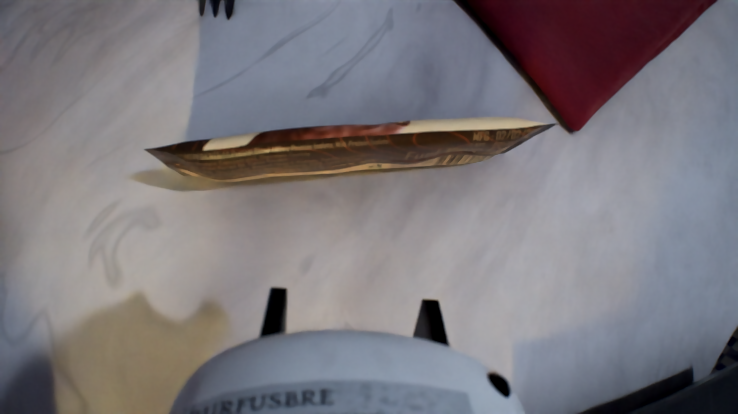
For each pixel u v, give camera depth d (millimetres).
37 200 223
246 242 236
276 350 75
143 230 229
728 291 272
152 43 242
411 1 266
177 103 240
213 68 245
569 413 246
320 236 241
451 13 268
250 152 185
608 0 277
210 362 79
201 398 70
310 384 67
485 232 253
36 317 215
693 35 296
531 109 267
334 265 240
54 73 232
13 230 219
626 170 271
